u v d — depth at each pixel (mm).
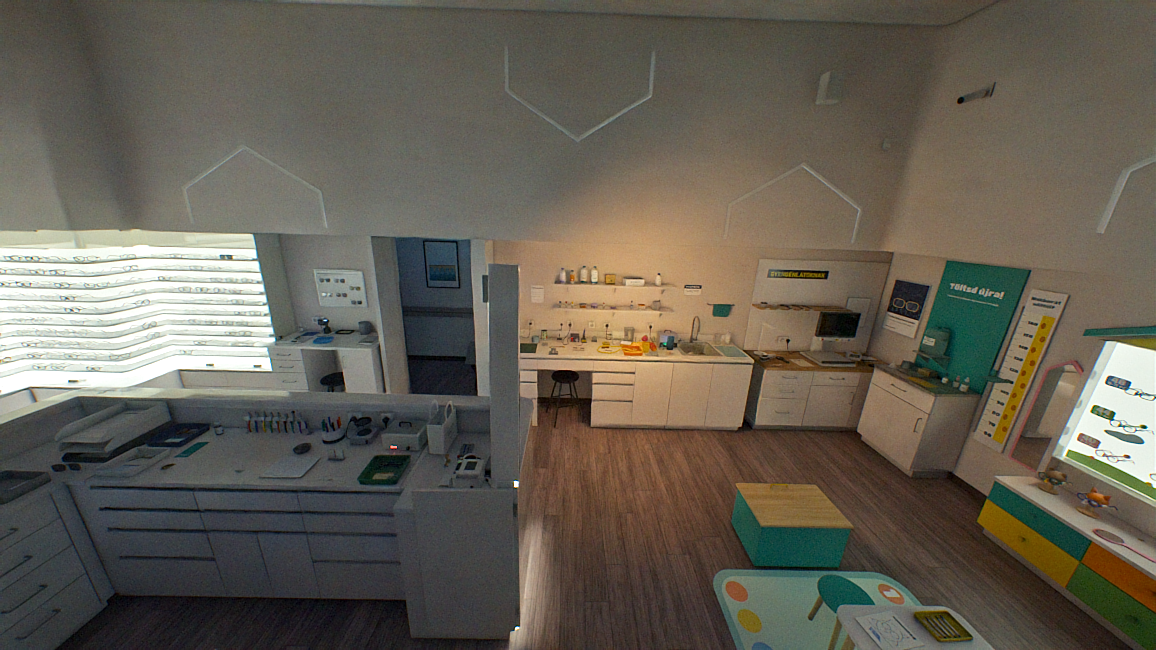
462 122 3377
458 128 3391
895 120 3386
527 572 2426
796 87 3306
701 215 3624
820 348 4290
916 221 3423
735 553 2610
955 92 3103
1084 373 2470
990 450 3117
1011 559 2629
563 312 4288
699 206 3599
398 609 2177
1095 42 2274
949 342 3455
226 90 3295
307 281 4170
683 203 3590
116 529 2005
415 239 5306
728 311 4228
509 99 3324
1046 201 2488
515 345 1564
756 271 4158
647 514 2931
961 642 1620
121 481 1898
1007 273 3011
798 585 2392
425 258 5365
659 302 4107
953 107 3116
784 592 2344
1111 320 2442
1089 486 2488
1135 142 2101
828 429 4193
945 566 2559
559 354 3815
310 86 3288
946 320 3488
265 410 2360
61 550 1900
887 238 3679
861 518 2955
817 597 2319
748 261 4124
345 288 4181
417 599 1951
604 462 3536
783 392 3945
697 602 2268
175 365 4109
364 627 2078
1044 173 2503
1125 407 2336
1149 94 2055
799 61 3247
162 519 1967
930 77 3274
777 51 3225
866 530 2841
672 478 3346
